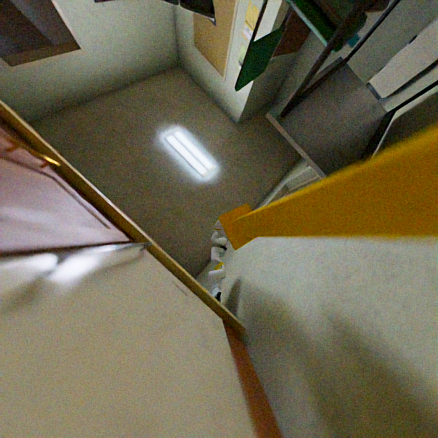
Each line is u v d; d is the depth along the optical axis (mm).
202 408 189
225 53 2090
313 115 751
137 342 193
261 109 3274
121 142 2197
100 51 1910
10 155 340
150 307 272
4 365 101
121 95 2350
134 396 144
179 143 2402
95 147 2074
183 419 161
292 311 498
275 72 2458
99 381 133
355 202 150
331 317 393
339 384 292
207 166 2471
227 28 1851
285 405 330
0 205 214
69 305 165
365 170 131
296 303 509
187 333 296
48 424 96
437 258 322
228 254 1720
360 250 476
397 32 1823
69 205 366
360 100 941
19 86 1638
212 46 2146
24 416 92
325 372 321
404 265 357
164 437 136
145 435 127
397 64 1271
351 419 252
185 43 2426
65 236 265
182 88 2740
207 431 171
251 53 622
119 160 2135
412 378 237
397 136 830
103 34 1820
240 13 1664
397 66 1278
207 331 368
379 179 125
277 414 329
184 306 381
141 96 2453
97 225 404
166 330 255
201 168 2429
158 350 209
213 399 214
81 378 125
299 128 695
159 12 2061
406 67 1251
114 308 209
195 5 852
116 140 2181
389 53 1966
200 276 1974
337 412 268
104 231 396
